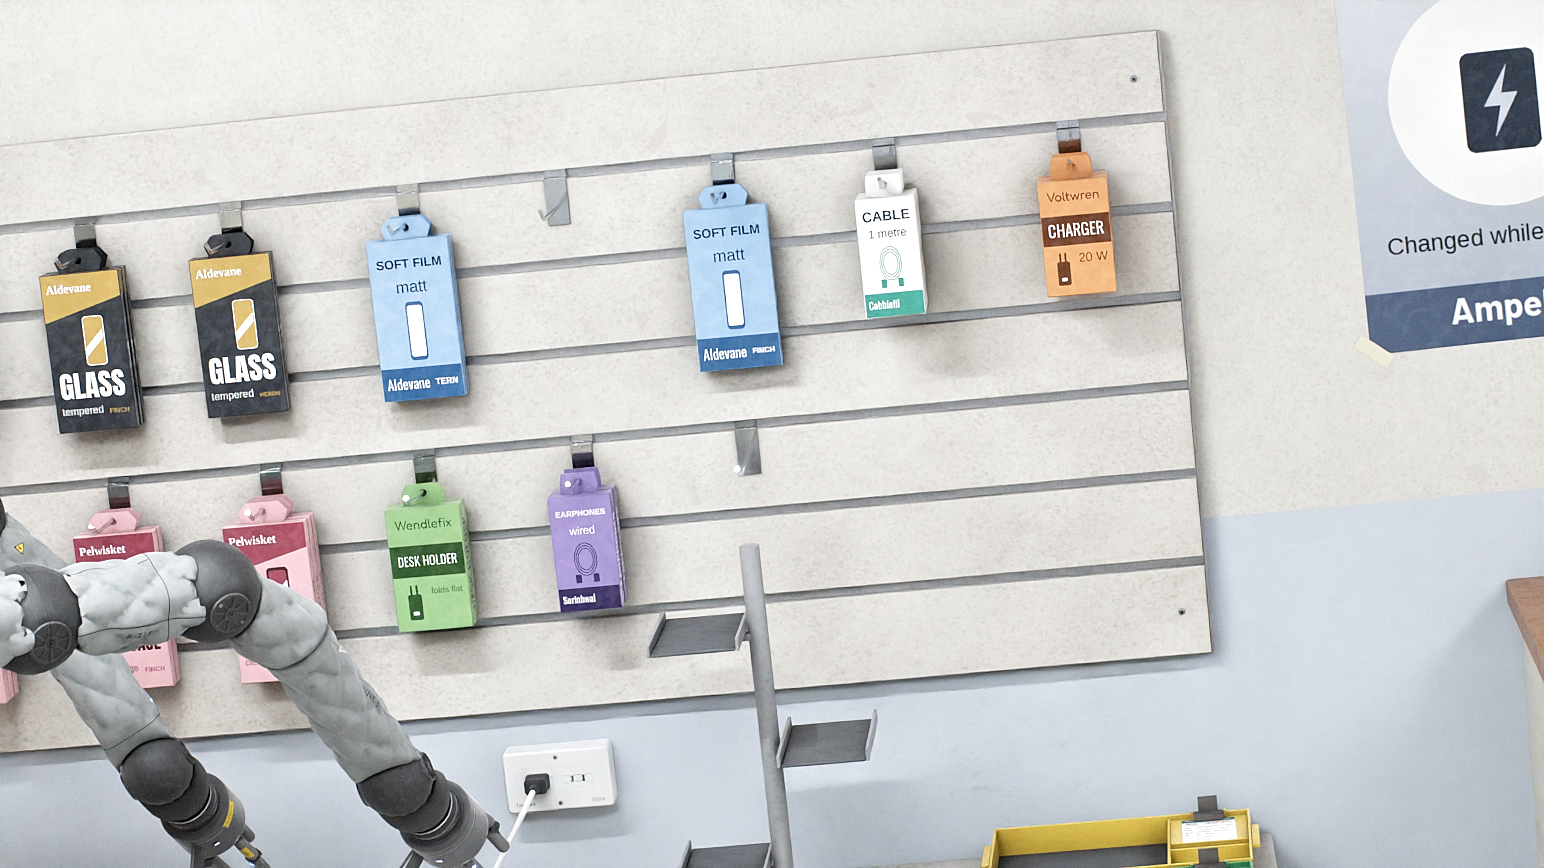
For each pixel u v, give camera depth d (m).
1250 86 4.512
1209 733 4.644
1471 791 4.633
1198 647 4.608
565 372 4.609
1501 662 4.604
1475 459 4.565
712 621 4.437
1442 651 4.607
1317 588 4.605
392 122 4.574
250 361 4.596
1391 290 4.539
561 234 4.581
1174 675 4.636
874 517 4.611
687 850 4.478
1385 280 4.537
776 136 4.543
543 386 4.614
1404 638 4.608
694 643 4.340
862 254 4.466
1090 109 4.511
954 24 4.525
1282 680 4.627
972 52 4.510
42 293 4.586
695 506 4.624
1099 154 4.519
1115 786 4.664
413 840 4.286
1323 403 4.568
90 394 4.600
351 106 4.593
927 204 4.544
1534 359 4.540
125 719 4.369
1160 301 4.553
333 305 4.616
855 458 4.601
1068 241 4.449
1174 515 4.584
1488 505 4.573
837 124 4.536
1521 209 4.511
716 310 4.551
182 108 4.609
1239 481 4.591
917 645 4.633
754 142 4.546
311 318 4.621
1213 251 4.547
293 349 4.628
